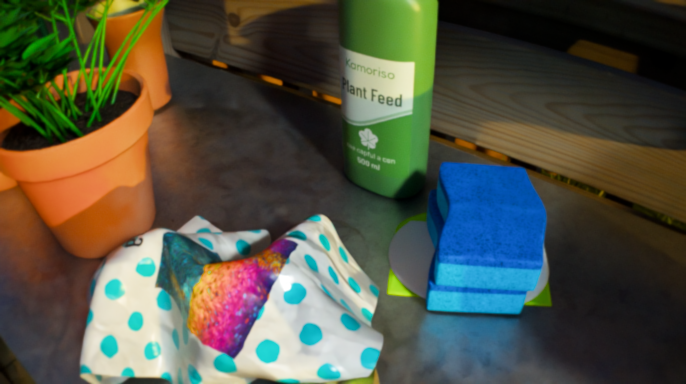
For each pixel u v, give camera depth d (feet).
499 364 0.999
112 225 1.223
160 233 0.957
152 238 0.958
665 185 1.280
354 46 1.218
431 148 1.621
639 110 1.231
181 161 1.615
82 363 0.849
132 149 1.171
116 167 1.140
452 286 1.056
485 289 1.049
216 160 1.611
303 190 1.475
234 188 1.494
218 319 0.854
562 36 1.452
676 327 1.021
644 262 1.190
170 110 1.887
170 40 2.357
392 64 1.183
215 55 2.205
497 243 1.020
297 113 1.823
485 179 1.186
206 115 1.841
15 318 1.111
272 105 1.878
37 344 1.053
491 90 1.491
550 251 1.244
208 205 1.436
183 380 0.910
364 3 1.131
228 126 1.772
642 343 1.000
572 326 1.058
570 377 0.957
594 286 1.143
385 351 1.041
